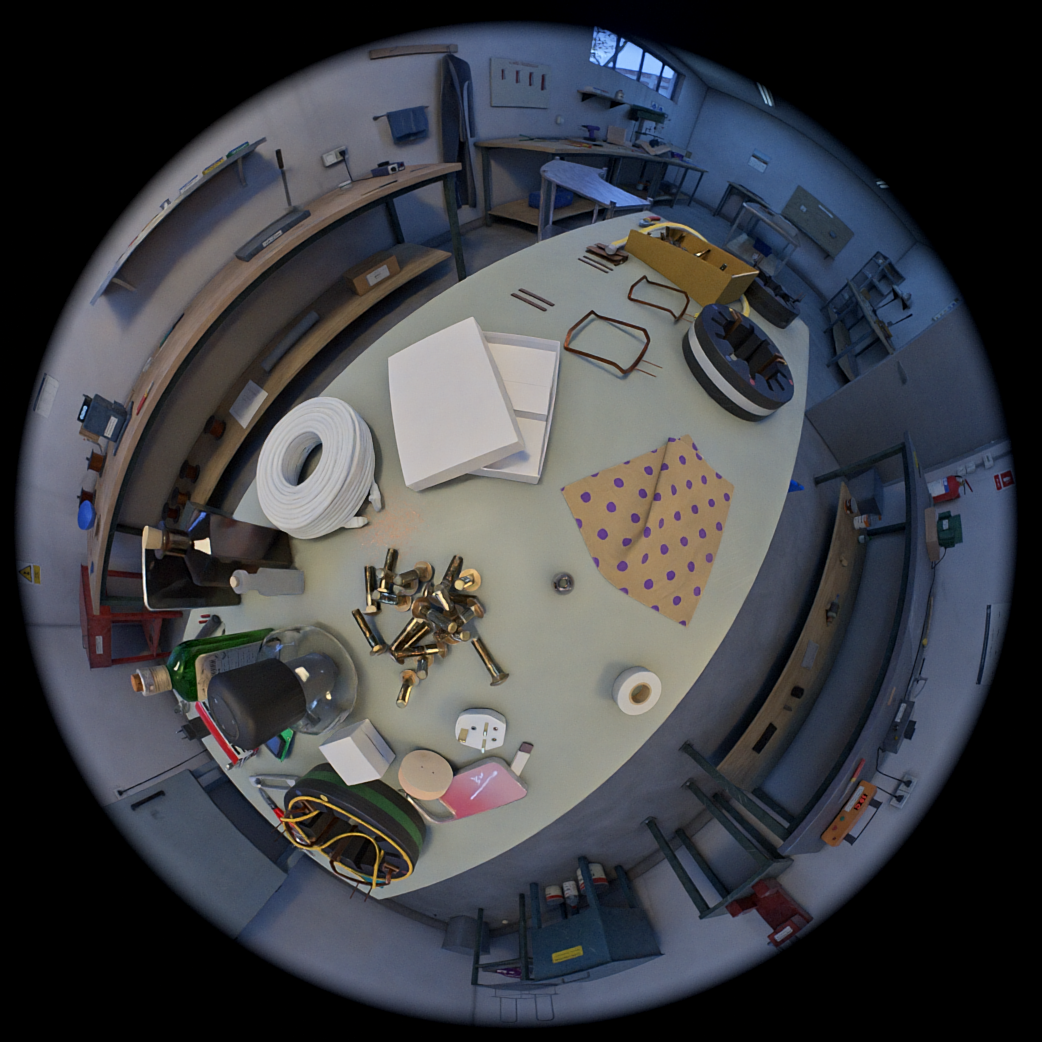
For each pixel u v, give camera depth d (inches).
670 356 13.70
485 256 59.74
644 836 35.34
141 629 33.14
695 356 12.64
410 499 12.02
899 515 28.23
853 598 36.42
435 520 11.89
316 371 52.36
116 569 22.61
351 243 41.22
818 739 25.07
